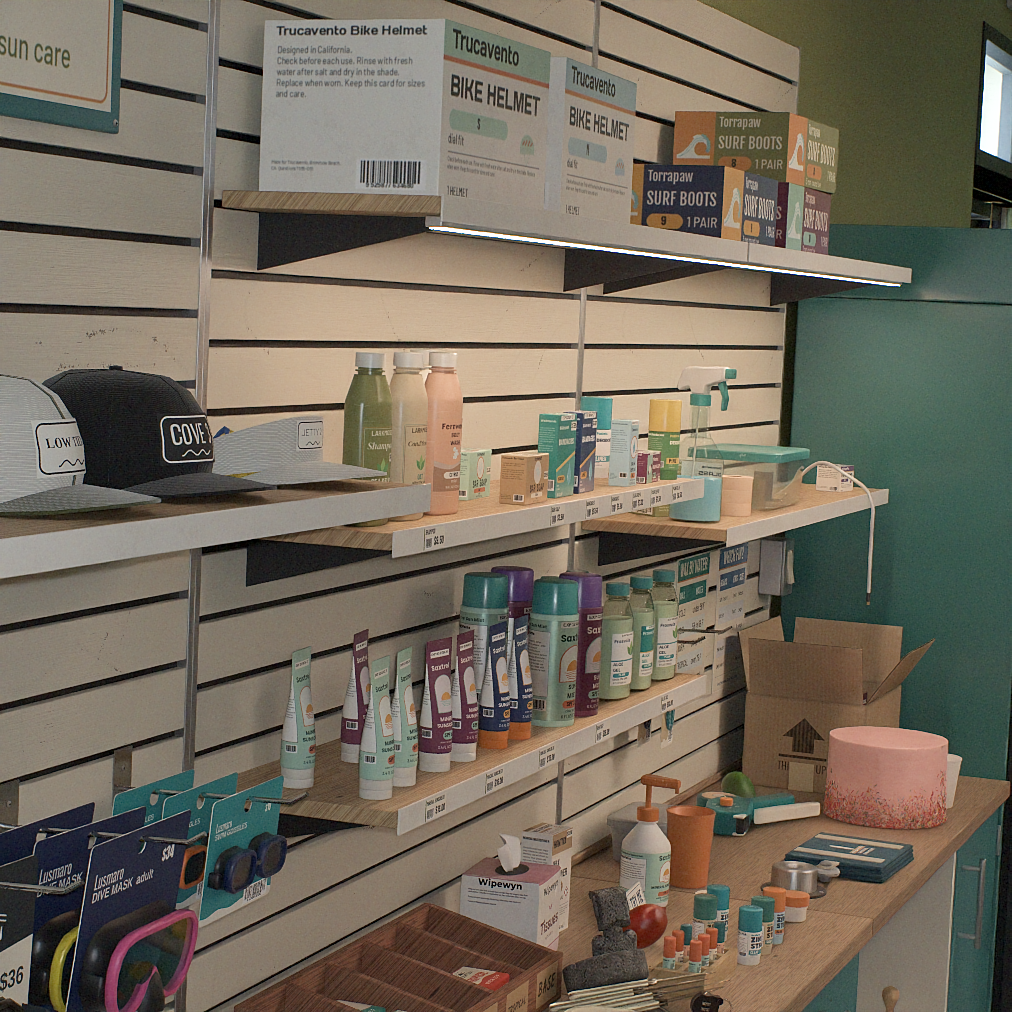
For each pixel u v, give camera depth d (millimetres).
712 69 4166
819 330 4772
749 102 4399
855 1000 3550
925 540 4717
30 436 1887
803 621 4762
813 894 3634
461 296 3176
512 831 3508
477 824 3373
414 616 3106
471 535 2685
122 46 2326
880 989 4315
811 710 4436
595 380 3707
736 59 4337
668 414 3478
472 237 3225
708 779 4453
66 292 2264
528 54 2687
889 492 4738
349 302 2852
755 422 4641
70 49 2219
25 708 2251
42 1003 2168
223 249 2548
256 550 2643
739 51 4313
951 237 4660
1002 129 7510
